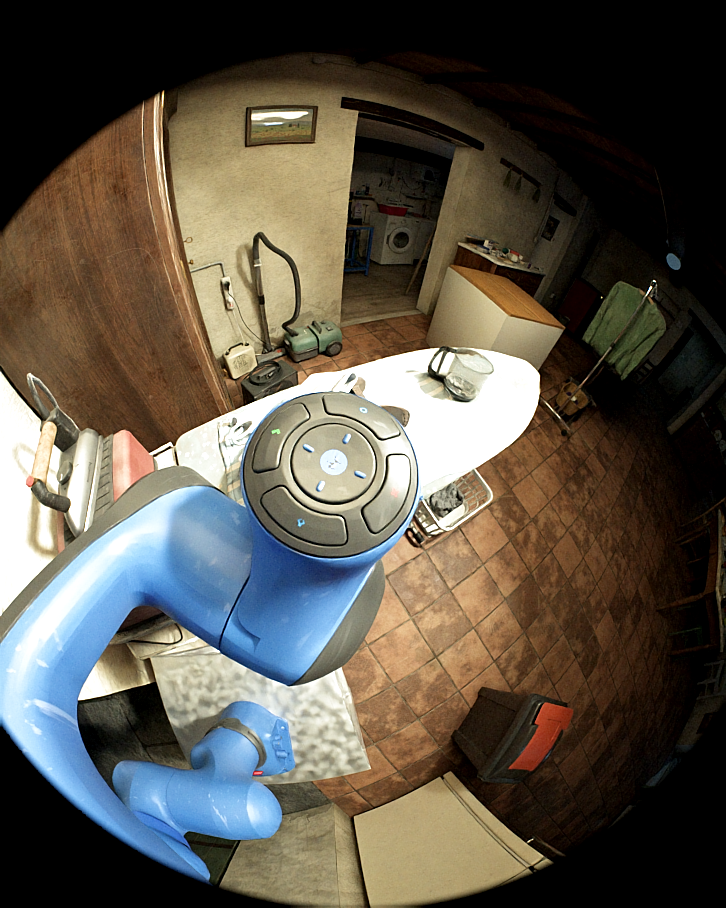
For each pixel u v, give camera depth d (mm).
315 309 1827
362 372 638
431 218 2886
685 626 960
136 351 470
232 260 1158
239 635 110
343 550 90
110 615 84
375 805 618
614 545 1408
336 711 440
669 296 1344
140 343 462
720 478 1311
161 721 717
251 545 133
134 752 527
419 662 1060
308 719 424
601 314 1107
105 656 338
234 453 502
